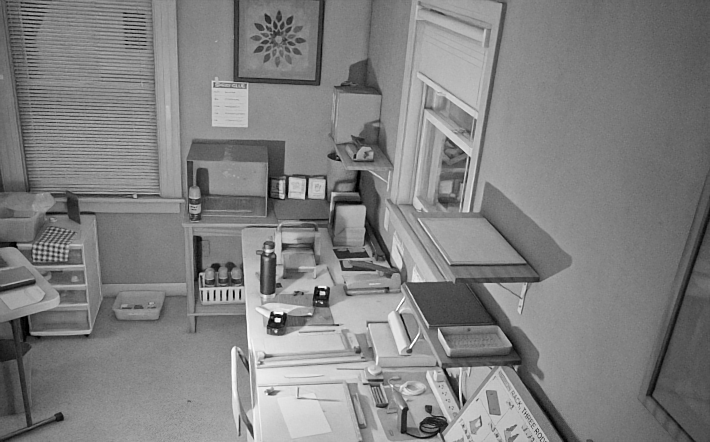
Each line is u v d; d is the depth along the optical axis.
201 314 3.964
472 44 2.381
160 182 4.083
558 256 1.721
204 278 4.070
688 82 1.239
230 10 3.741
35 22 3.603
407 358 2.554
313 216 3.900
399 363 2.559
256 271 3.227
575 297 1.638
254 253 3.411
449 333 2.013
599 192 1.533
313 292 3.075
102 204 4.061
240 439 3.185
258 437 2.146
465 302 2.189
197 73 3.852
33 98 3.768
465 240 1.993
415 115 3.127
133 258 4.260
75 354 3.716
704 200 1.169
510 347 1.931
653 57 1.339
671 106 1.286
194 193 3.658
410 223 3.082
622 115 1.444
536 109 1.840
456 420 2.016
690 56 1.233
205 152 3.827
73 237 3.637
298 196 4.185
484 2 2.159
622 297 1.445
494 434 1.842
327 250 3.513
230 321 4.162
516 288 1.968
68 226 3.790
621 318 1.449
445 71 2.660
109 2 3.628
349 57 3.969
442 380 2.444
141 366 3.660
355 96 3.598
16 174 3.895
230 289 4.032
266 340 2.645
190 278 3.855
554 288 1.742
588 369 1.580
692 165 1.229
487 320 2.091
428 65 2.880
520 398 1.816
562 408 1.702
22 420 3.191
